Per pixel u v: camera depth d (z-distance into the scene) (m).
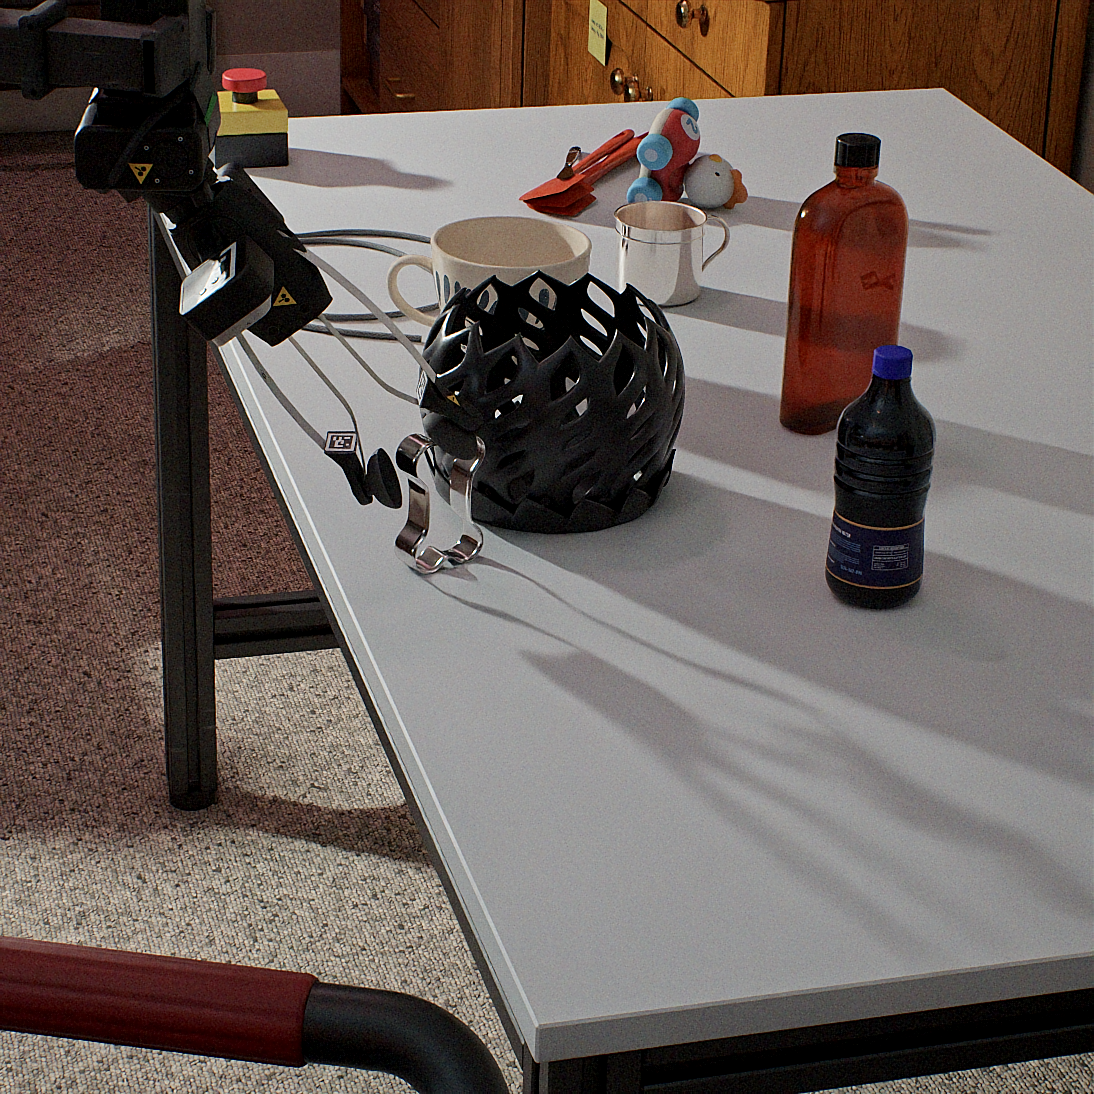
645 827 1.481
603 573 1.764
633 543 1.807
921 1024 1.387
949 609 1.732
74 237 4.545
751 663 1.657
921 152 2.625
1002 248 2.375
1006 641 1.694
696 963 1.364
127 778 2.952
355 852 2.830
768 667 1.653
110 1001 1.012
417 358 1.688
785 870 1.445
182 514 2.760
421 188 2.477
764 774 1.536
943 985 1.367
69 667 3.177
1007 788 1.530
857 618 1.717
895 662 1.664
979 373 2.104
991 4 3.032
